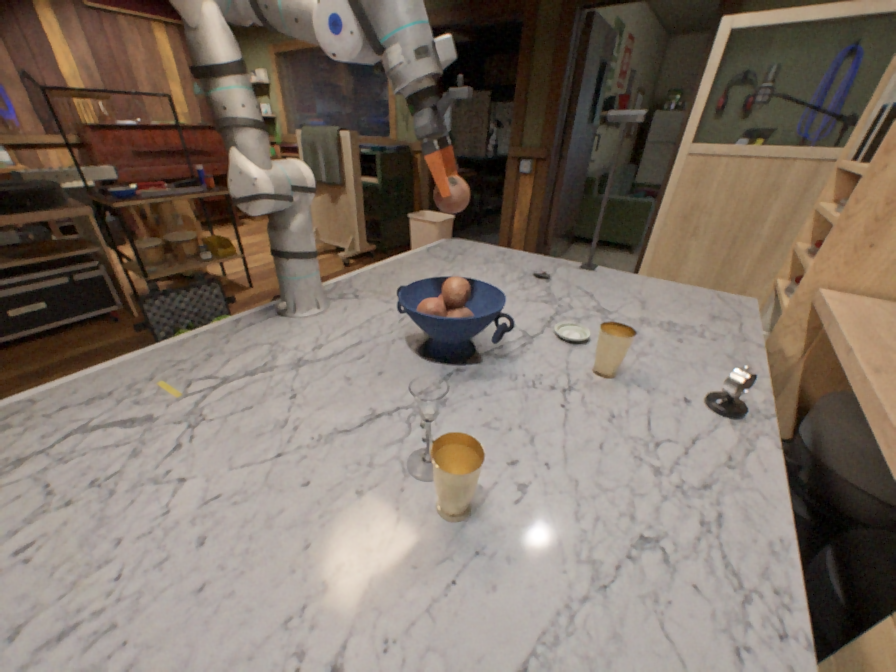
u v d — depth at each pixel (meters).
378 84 6.719
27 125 3.731
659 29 5.007
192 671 0.381
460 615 0.428
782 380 1.282
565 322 1.037
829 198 1.308
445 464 0.544
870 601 0.726
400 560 0.482
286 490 0.571
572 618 0.428
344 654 0.395
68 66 3.828
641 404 0.766
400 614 0.428
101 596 0.439
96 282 2.373
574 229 4.223
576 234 4.370
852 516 0.959
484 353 0.929
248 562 0.476
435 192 0.729
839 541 0.832
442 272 1.447
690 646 0.406
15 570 0.463
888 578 0.764
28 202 1.988
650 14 4.438
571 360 0.908
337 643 0.403
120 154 4.073
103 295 2.424
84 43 3.866
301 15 0.707
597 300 1.232
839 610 0.726
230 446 0.647
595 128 3.666
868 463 0.905
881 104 1.121
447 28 3.247
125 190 2.285
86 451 0.632
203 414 0.717
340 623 0.419
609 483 0.592
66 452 0.629
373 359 0.897
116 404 0.739
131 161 4.155
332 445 0.653
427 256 1.624
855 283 1.078
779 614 0.435
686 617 0.430
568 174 3.378
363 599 0.441
